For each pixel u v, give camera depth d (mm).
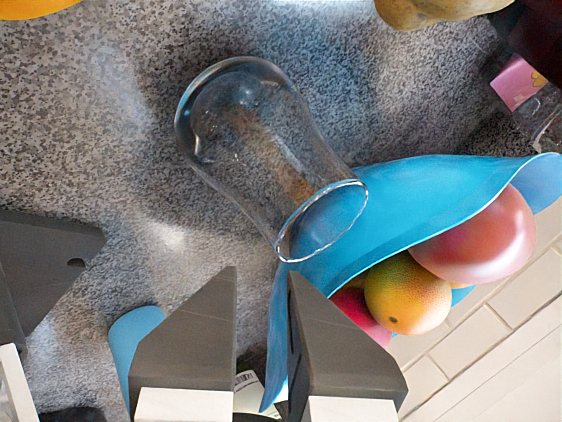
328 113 337
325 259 302
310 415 110
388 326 398
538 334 496
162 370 109
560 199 497
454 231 302
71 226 264
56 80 201
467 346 543
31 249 252
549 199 398
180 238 344
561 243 493
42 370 368
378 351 128
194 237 354
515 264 326
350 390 113
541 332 494
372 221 295
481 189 289
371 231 287
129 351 354
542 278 501
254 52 254
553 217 500
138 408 104
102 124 231
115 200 276
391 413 113
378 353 127
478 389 528
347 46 295
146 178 277
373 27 296
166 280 377
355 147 397
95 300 340
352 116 358
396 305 380
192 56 233
